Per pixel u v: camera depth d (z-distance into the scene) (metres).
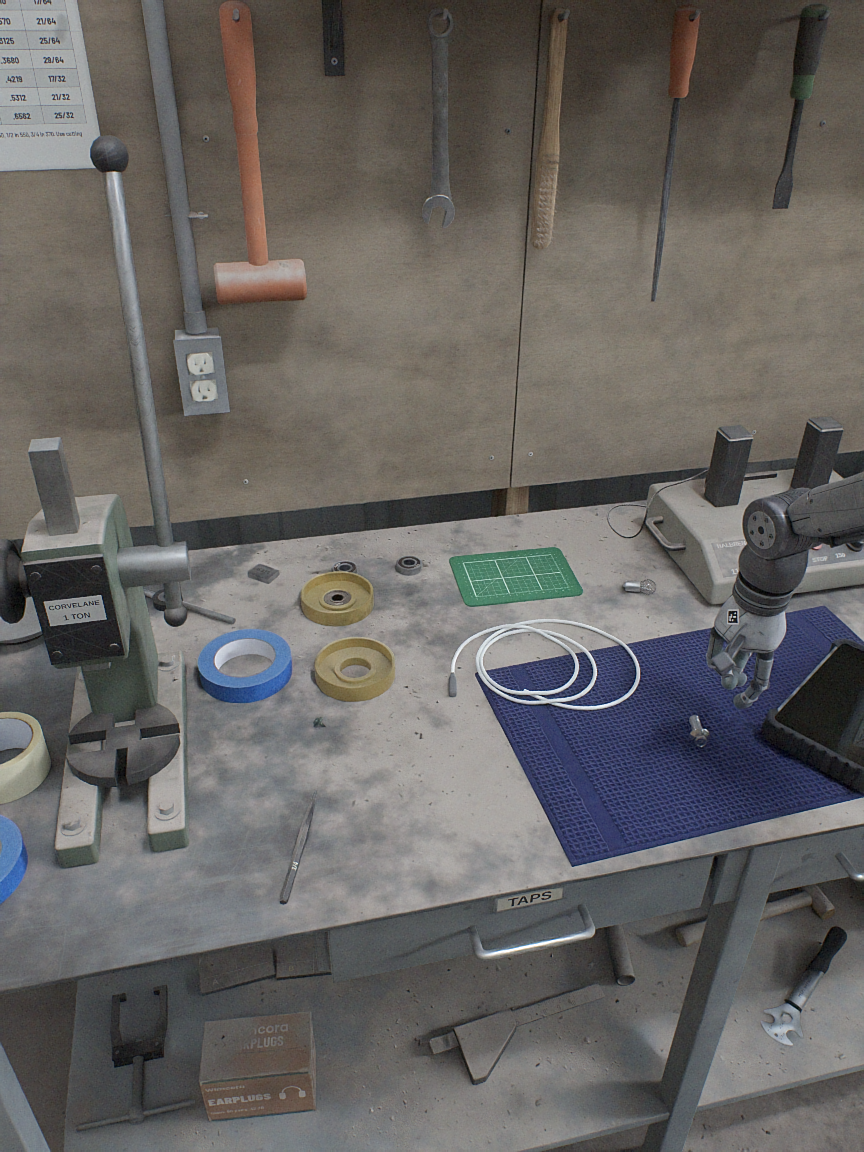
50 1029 1.746
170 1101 1.428
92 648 0.889
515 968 1.621
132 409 1.320
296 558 1.448
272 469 1.422
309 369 1.348
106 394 1.300
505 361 1.412
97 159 0.829
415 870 0.965
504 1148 1.379
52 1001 1.792
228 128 1.152
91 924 0.907
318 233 1.246
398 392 1.400
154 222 1.192
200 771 1.076
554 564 1.439
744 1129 1.616
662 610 1.348
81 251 1.191
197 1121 1.405
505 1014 1.531
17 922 0.908
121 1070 1.466
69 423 1.310
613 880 1.052
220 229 1.215
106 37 1.072
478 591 1.376
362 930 0.996
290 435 1.398
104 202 1.166
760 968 1.628
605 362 1.453
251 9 1.090
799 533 0.904
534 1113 1.421
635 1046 1.510
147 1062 1.477
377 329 1.338
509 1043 1.511
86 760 1.018
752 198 1.360
